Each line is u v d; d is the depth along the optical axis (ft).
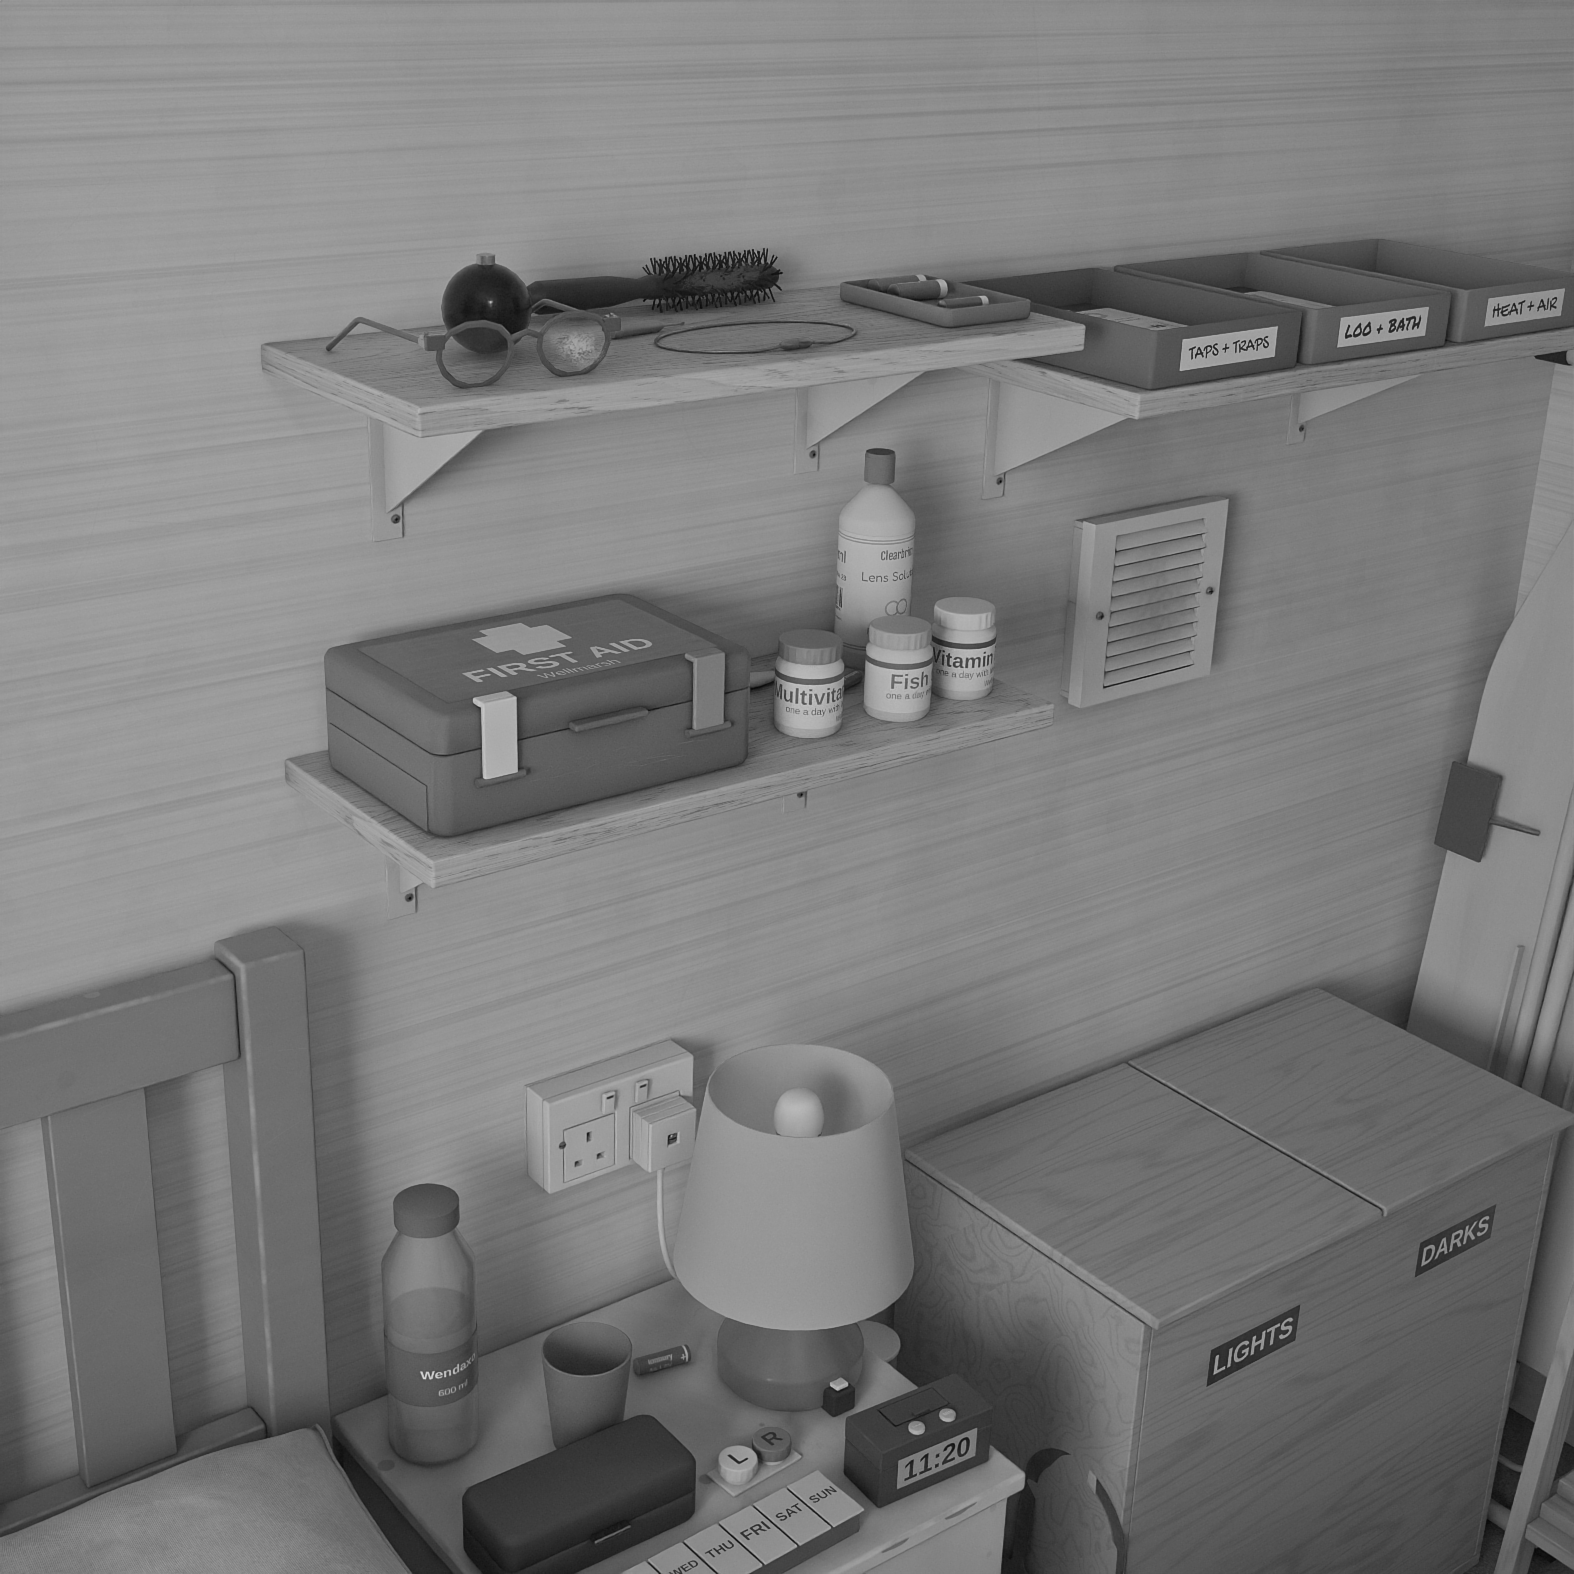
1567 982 7.937
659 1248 6.604
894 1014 6.907
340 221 4.949
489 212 5.167
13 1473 5.475
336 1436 5.950
